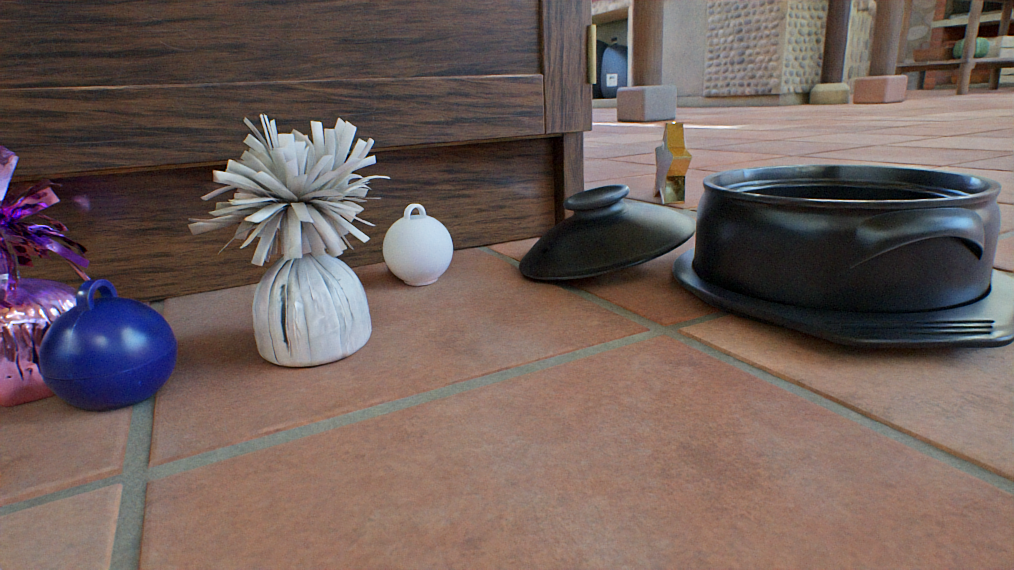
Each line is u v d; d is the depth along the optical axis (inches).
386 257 18.05
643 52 106.45
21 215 11.88
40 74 14.58
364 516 8.27
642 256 16.68
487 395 11.47
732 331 13.87
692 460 9.15
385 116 18.55
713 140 64.70
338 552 7.63
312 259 13.09
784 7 148.14
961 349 12.45
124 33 15.16
